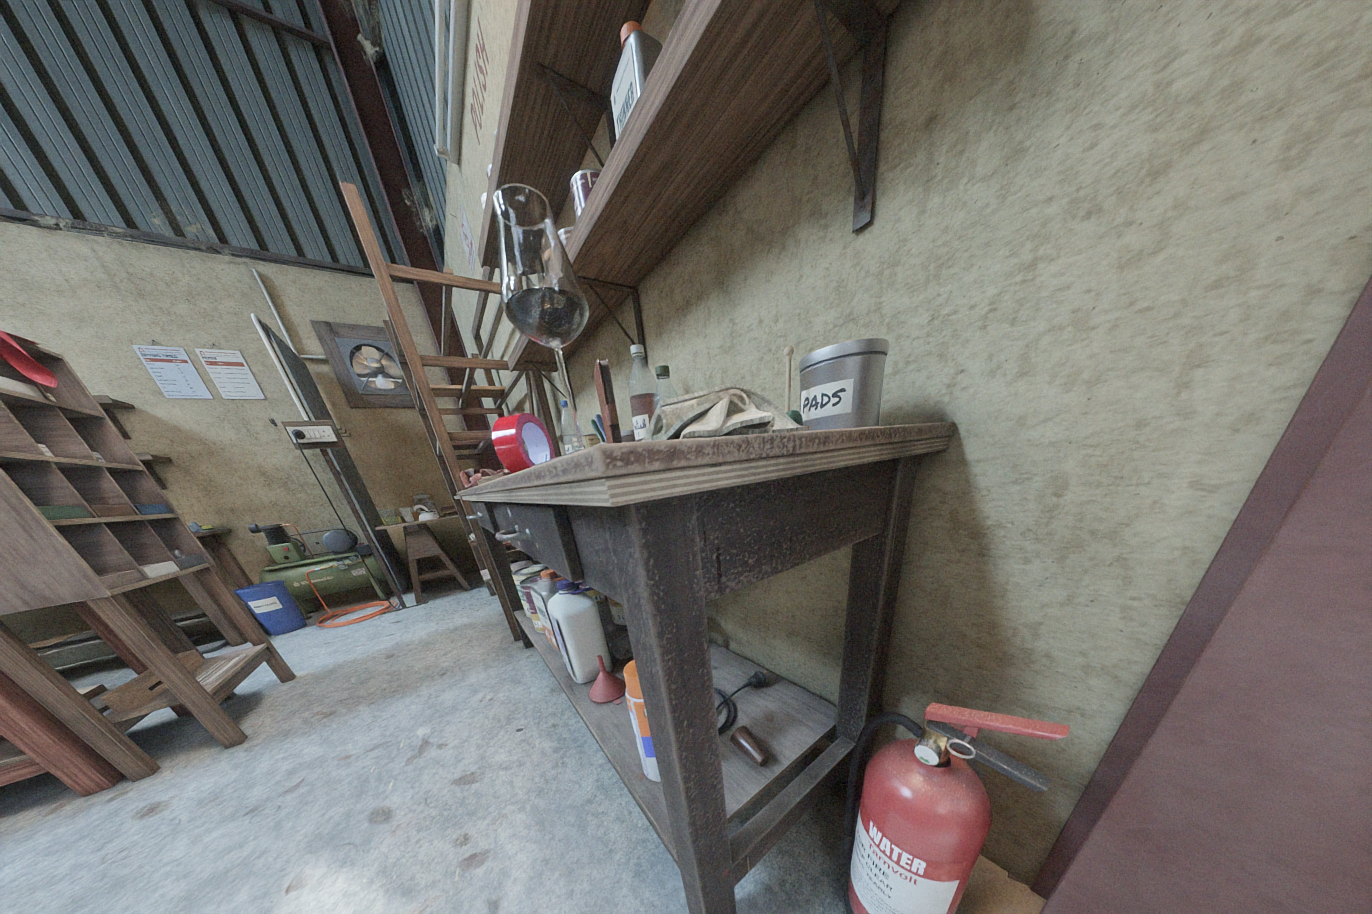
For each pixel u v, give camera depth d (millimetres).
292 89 2282
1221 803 271
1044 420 413
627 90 570
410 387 2115
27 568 933
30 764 1035
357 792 993
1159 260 322
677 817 427
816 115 493
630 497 217
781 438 279
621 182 575
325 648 2076
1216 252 300
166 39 2011
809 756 930
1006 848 621
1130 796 313
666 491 232
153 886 799
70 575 974
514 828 831
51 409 1092
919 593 596
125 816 1009
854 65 445
